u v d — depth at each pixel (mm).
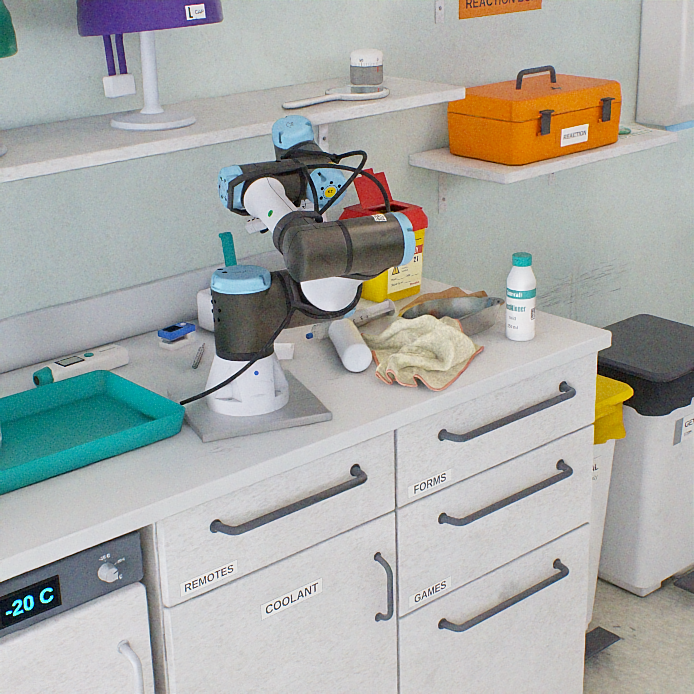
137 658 1793
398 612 2179
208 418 1984
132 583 1821
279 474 1920
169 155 2362
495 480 2261
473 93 2664
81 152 1944
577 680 2588
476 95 2645
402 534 2134
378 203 2543
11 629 1695
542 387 2285
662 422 3015
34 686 1731
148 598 1877
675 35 3087
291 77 2502
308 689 2074
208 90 2384
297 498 1956
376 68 2463
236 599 1923
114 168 2293
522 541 2356
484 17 2806
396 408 2039
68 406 2071
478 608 2317
